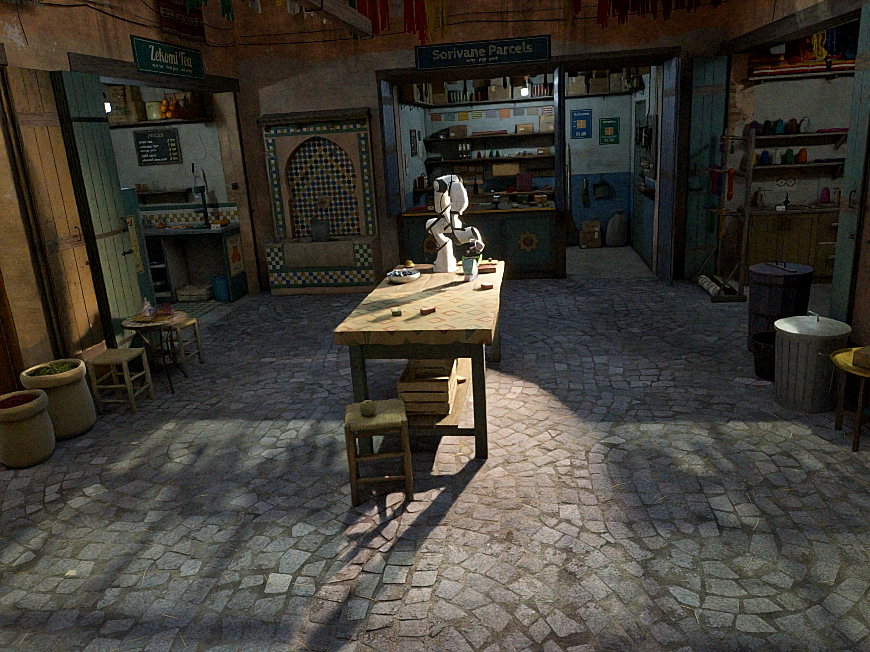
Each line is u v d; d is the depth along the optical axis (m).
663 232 7.307
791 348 3.966
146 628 2.560
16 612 2.696
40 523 3.344
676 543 2.867
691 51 7.028
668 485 3.321
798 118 6.885
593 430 3.969
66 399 4.231
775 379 4.179
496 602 2.581
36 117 4.428
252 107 7.858
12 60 4.339
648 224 8.151
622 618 2.454
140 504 3.464
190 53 6.580
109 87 7.503
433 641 2.405
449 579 2.732
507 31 7.227
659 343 5.420
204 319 7.081
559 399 4.443
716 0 6.227
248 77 7.764
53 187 4.576
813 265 6.878
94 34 5.147
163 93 7.653
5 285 4.550
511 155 9.525
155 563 2.964
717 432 3.845
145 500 3.500
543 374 4.907
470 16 7.234
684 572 2.681
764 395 4.300
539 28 7.171
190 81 6.576
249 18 7.570
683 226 7.547
